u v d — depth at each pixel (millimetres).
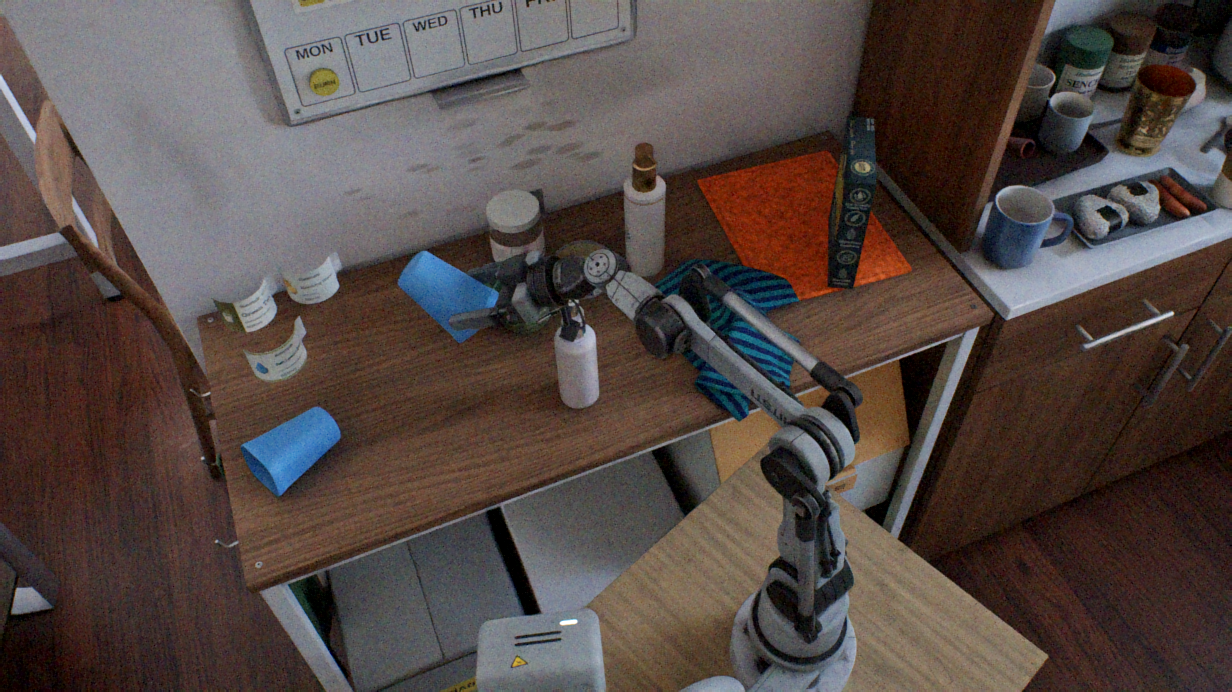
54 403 2360
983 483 1806
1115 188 1473
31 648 1965
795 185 1506
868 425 1553
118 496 2190
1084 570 2044
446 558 1574
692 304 992
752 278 1353
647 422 1228
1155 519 2119
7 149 2987
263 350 1312
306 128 1231
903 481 1678
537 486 1184
